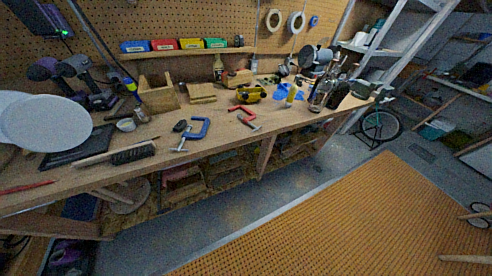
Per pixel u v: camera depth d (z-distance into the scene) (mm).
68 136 368
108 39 522
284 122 599
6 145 383
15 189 296
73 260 728
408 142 1903
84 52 513
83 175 352
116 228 808
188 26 614
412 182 1388
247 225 1025
